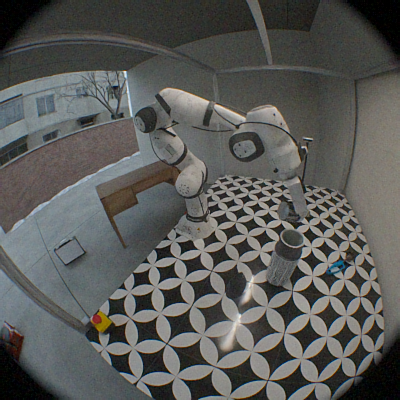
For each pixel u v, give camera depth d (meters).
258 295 0.502
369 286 0.315
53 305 0.270
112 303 0.508
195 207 0.751
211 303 0.508
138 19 0.929
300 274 0.531
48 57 0.776
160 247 0.806
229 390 0.199
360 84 0.477
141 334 0.398
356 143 0.754
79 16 0.442
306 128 1.881
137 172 2.068
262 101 2.010
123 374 0.238
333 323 0.286
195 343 0.370
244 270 0.621
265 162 2.498
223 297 0.524
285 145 0.327
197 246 0.789
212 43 1.762
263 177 2.647
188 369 0.283
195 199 0.712
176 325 0.436
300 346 0.272
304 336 0.299
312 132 1.859
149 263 0.713
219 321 0.437
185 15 1.030
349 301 0.323
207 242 0.805
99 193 1.614
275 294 0.487
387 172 0.397
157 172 1.935
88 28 0.719
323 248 0.608
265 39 0.451
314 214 0.848
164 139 0.624
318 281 0.470
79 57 1.254
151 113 0.495
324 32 0.599
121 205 1.691
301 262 0.582
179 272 0.656
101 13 0.570
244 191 1.230
